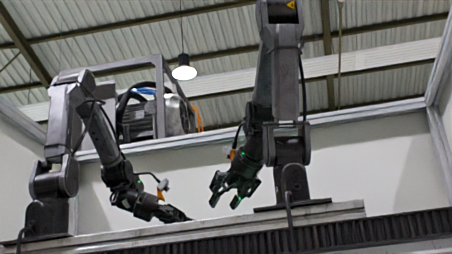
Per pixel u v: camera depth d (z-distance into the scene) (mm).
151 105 2756
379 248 882
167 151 2156
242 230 943
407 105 1988
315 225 877
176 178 2102
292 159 1014
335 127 2047
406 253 872
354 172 1964
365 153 1983
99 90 2916
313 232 875
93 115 1320
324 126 2055
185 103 3279
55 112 1184
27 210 1054
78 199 2151
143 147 2141
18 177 1819
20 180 1829
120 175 1409
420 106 1967
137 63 2836
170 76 3046
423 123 1981
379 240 848
